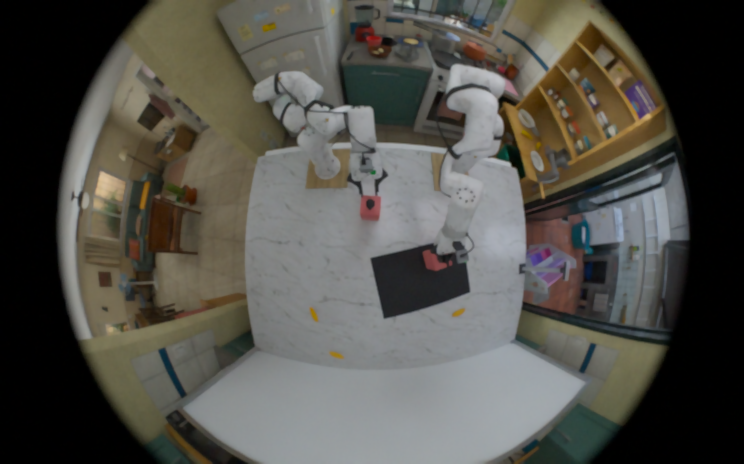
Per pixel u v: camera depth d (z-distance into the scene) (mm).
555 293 1543
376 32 905
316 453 177
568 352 402
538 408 164
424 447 213
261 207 847
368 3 565
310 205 851
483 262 828
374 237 837
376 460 174
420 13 1197
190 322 509
